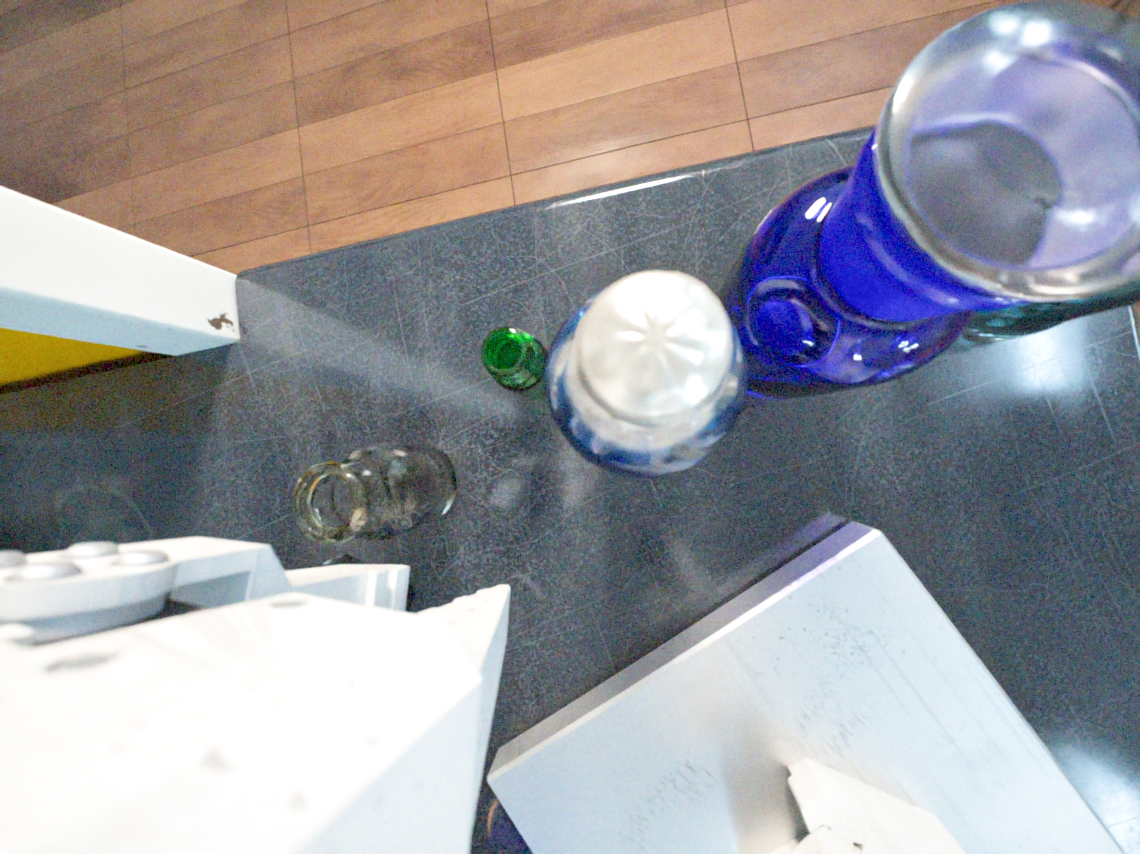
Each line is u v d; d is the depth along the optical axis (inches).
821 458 6.31
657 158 38.67
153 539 8.04
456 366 7.22
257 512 7.71
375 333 7.47
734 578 6.44
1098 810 5.62
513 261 7.13
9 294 5.08
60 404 8.49
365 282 7.53
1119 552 5.69
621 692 6.00
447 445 7.20
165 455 8.06
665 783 5.81
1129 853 5.54
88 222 5.94
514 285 7.11
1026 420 5.92
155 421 8.12
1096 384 5.80
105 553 2.28
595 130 39.62
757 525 6.42
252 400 7.80
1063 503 5.81
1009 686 5.84
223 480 7.84
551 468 6.92
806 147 6.51
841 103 36.41
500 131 41.04
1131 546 5.67
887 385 6.21
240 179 45.36
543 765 6.07
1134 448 5.70
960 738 5.29
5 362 7.81
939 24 35.39
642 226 6.82
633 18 39.41
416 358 7.34
